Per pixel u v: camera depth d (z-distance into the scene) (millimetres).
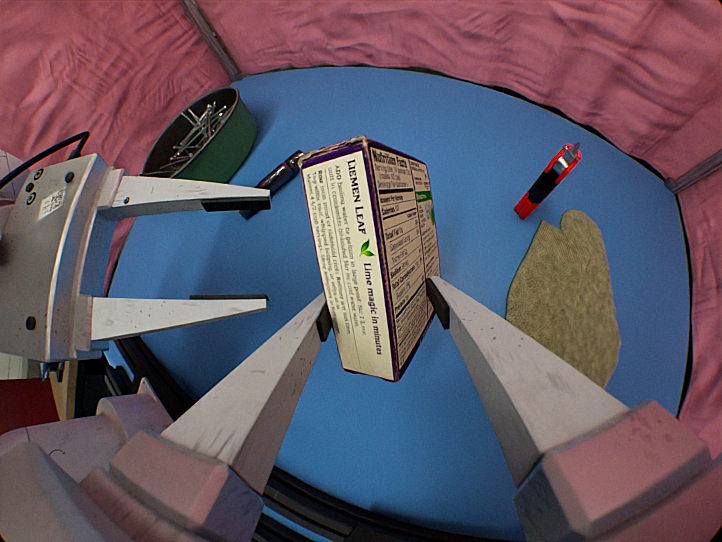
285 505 163
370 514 168
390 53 331
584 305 187
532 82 255
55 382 322
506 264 229
